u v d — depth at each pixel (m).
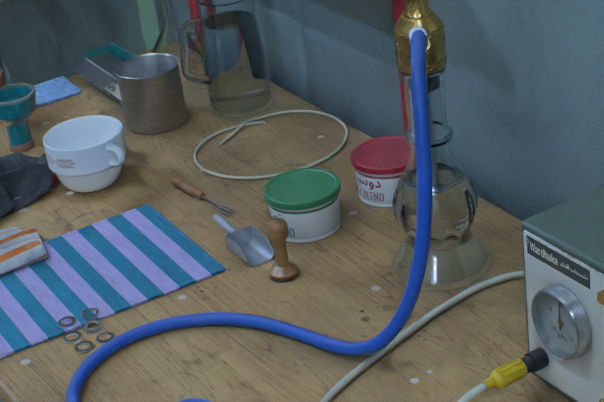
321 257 1.928
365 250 1.930
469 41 1.953
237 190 2.128
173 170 2.211
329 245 1.954
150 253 1.984
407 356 1.701
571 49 1.767
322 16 2.281
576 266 1.466
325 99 2.366
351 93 2.284
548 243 1.499
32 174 2.196
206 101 2.427
